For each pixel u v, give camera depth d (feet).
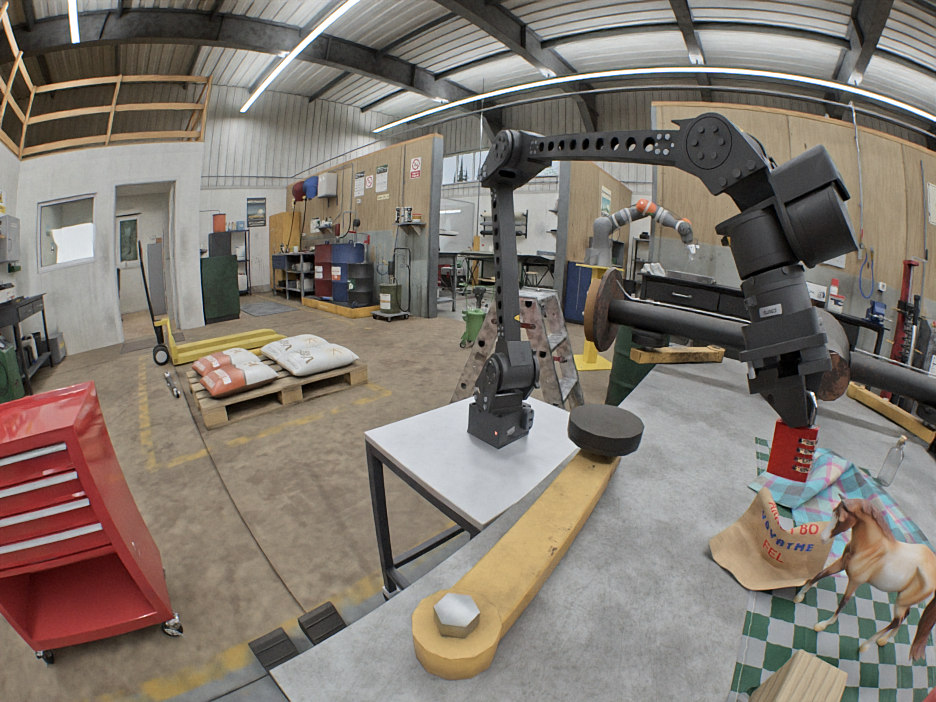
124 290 16.545
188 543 3.073
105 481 1.677
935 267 3.412
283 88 20.649
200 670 1.673
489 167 1.935
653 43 13.327
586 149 1.399
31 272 6.486
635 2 10.167
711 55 12.493
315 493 4.482
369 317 16.134
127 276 16.522
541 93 23.403
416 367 9.797
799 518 1.093
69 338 8.558
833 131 4.842
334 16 10.179
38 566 0.945
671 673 0.623
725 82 14.681
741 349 2.728
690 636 0.729
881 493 1.025
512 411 2.261
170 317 15.108
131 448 4.514
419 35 14.945
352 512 4.215
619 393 7.257
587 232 17.537
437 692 0.641
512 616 0.811
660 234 9.255
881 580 0.388
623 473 1.637
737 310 6.579
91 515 1.427
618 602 0.915
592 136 1.219
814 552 0.748
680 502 1.380
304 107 23.142
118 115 12.272
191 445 5.056
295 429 6.110
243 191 21.773
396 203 16.270
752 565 0.927
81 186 7.516
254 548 3.313
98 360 8.462
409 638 0.805
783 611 0.687
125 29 6.145
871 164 4.292
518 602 0.823
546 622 0.868
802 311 0.565
